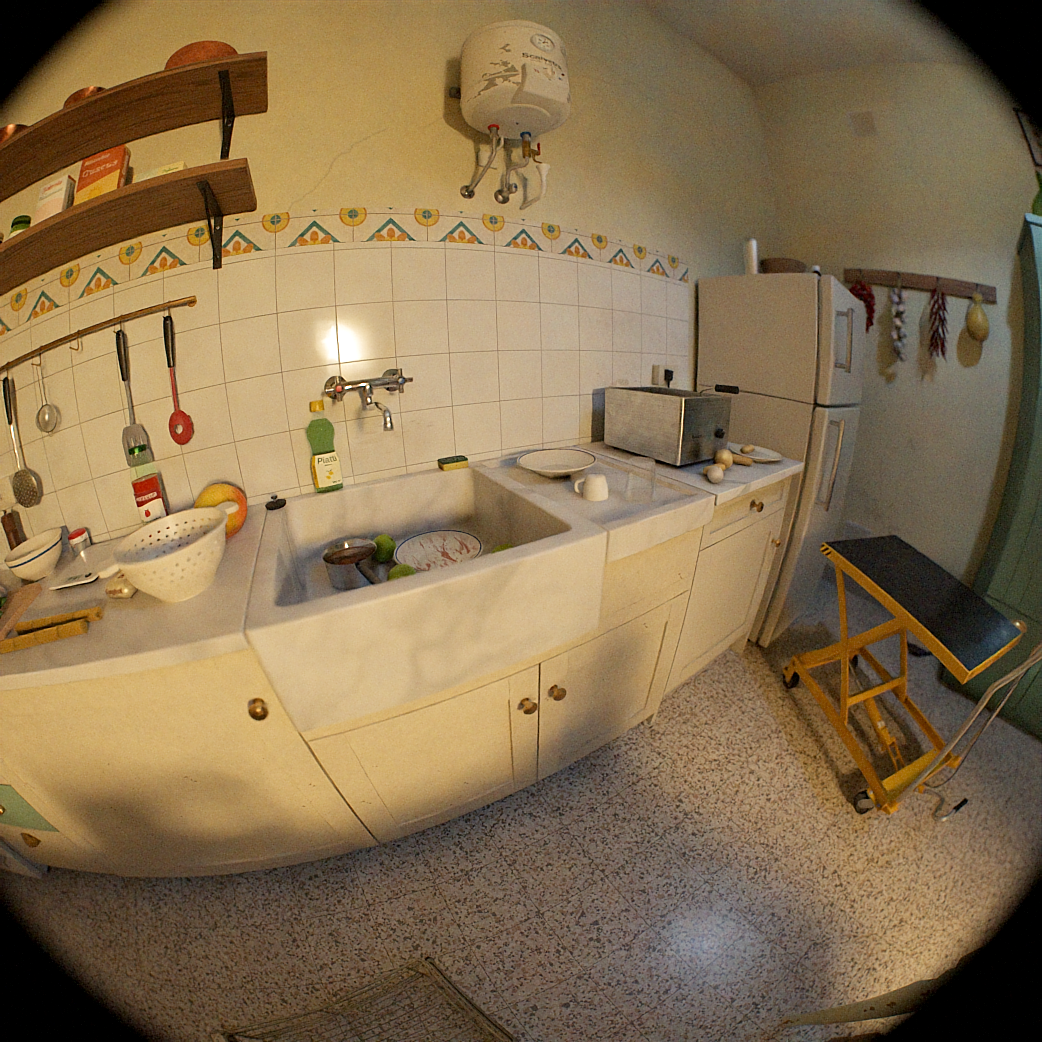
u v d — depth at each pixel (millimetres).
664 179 1148
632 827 832
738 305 1222
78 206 264
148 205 401
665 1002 317
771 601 1372
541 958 489
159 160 434
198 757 445
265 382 806
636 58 870
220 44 254
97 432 595
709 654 1230
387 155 735
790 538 1262
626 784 976
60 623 335
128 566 374
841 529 1740
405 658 554
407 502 1040
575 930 557
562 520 738
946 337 946
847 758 832
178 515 562
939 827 400
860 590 1642
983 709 664
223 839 503
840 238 1273
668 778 972
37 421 447
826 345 962
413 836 828
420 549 982
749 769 931
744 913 494
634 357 1331
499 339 1070
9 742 196
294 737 524
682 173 1175
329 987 346
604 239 1113
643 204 1145
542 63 535
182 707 417
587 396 1282
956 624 546
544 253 1040
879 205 979
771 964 320
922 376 1132
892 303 1160
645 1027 261
